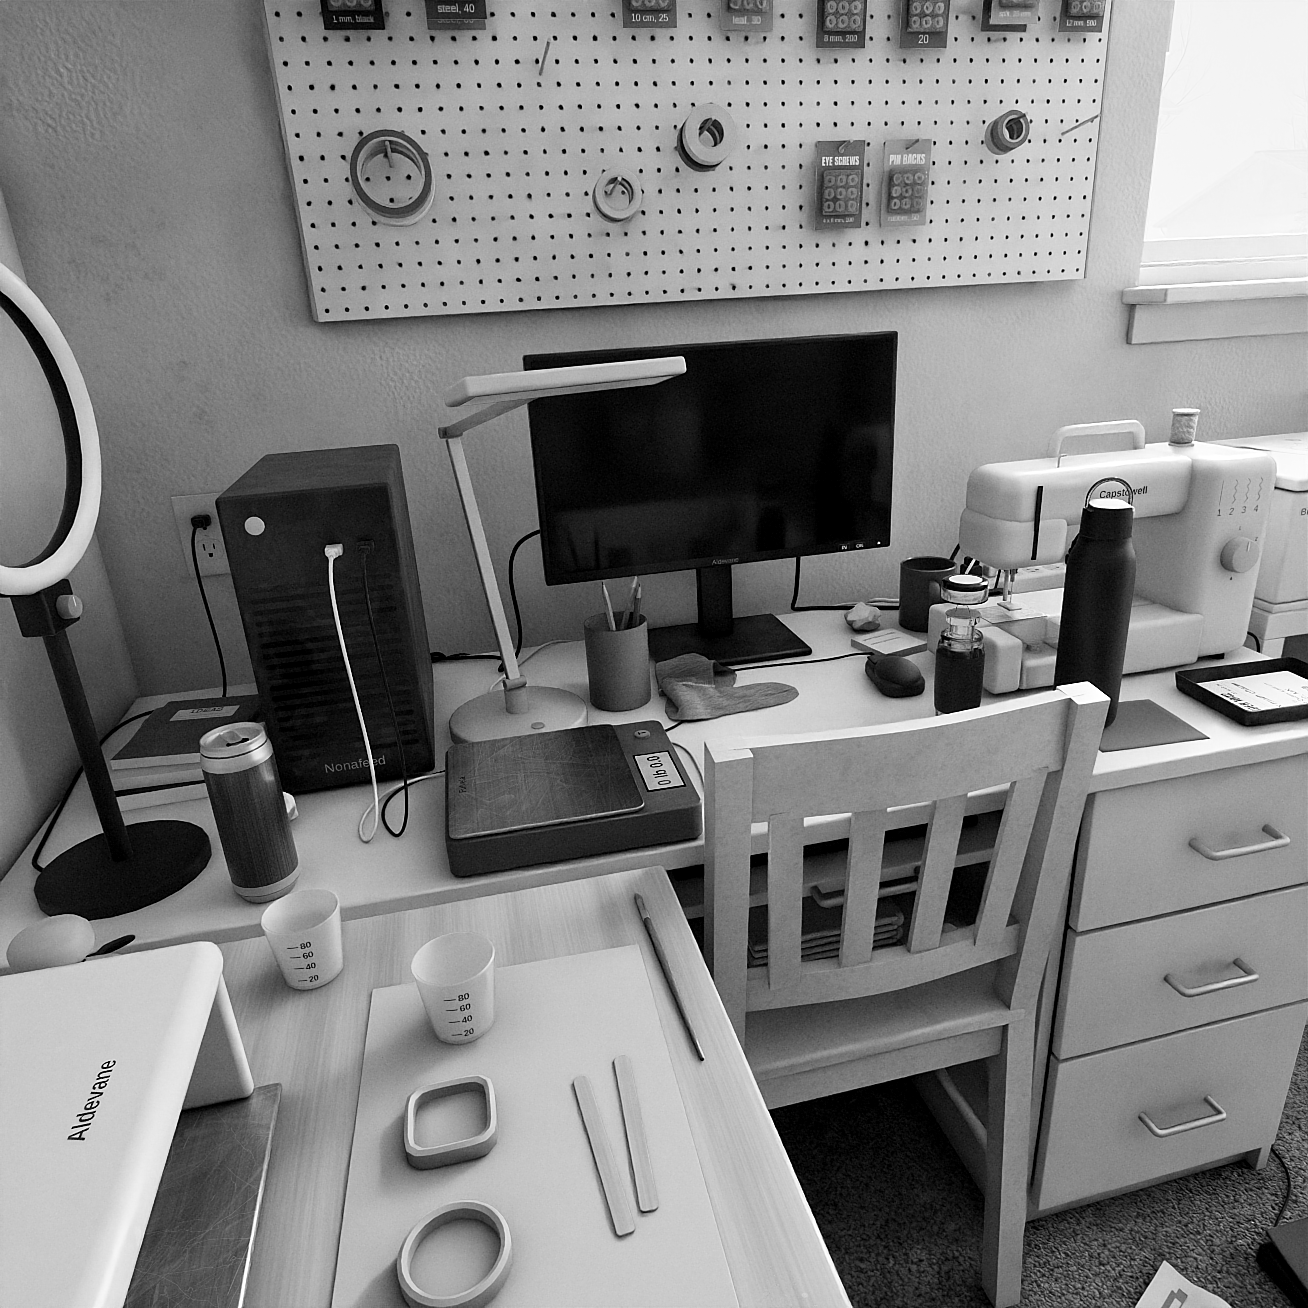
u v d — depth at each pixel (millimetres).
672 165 1247
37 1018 484
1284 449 1385
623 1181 523
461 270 1231
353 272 1203
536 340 1306
